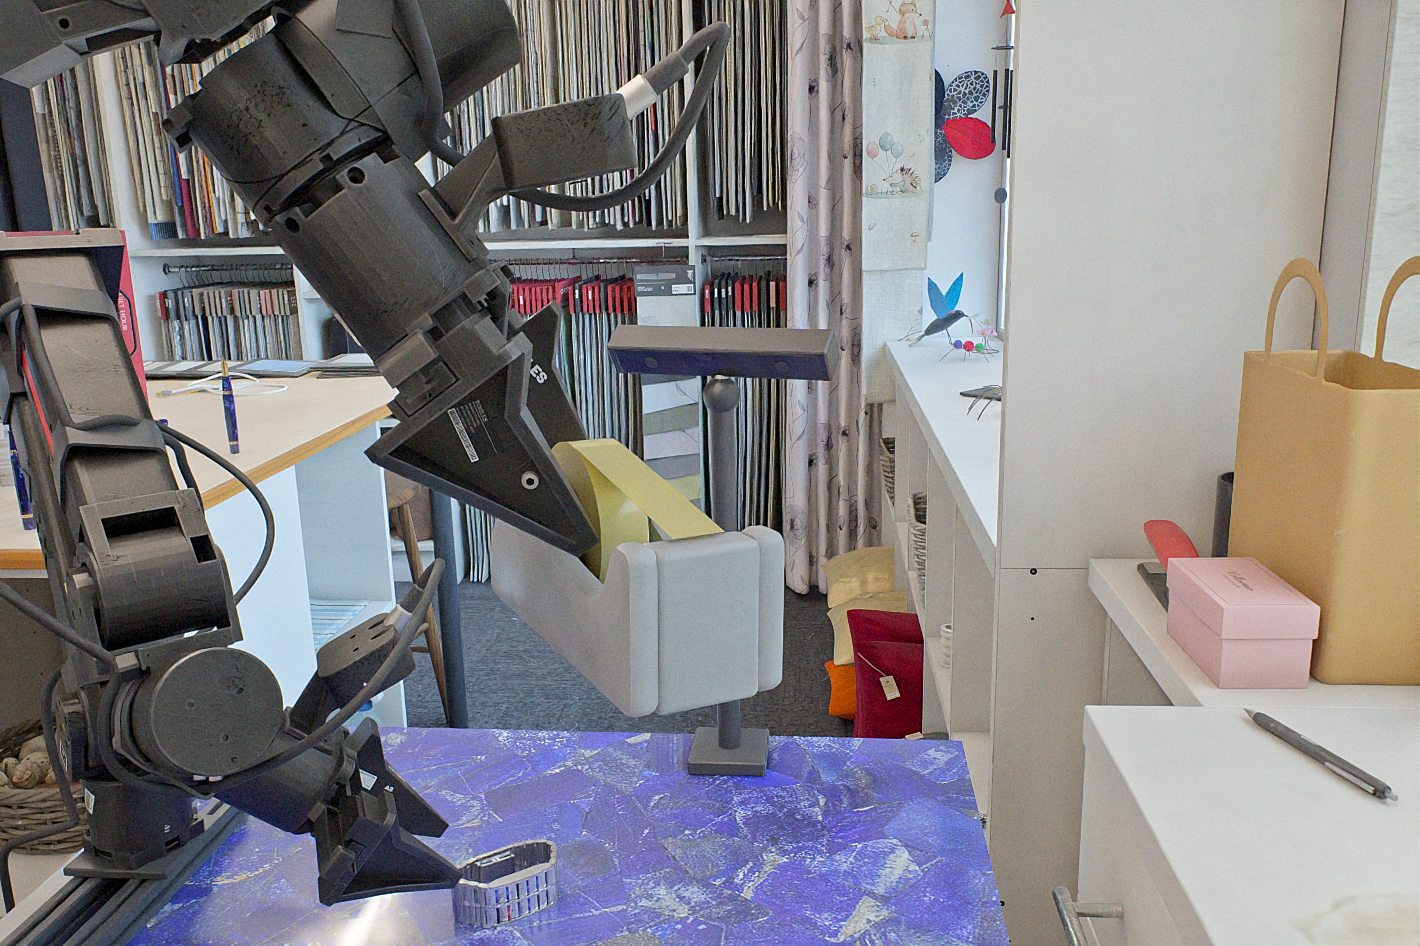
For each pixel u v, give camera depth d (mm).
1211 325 1199
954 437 1898
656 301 3527
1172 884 681
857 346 3460
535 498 402
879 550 3206
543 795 860
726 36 410
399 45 394
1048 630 1290
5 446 1440
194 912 726
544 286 3685
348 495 2213
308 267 403
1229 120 1151
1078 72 1152
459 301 426
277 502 1576
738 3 3382
